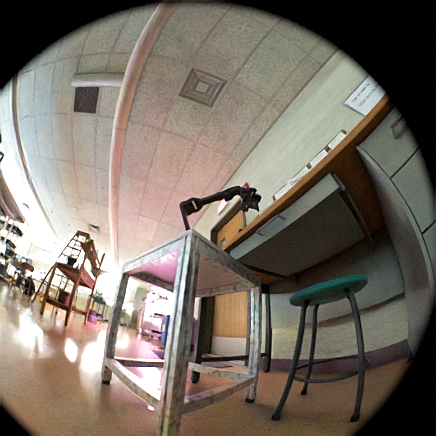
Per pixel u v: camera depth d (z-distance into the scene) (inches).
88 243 83.23
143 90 58.07
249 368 20.07
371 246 18.77
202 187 123.35
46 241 253.72
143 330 165.43
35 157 86.20
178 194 132.57
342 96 20.37
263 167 73.50
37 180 112.42
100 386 15.81
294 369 12.91
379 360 8.98
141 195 136.57
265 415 11.30
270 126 70.71
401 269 10.02
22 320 26.60
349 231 17.45
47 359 15.43
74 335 46.25
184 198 136.08
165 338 100.99
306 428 5.32
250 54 32.73
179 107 68.96
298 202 17.57
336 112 26.79
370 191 12.11
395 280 11.38
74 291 69.21
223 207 105.61
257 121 70.18
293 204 18.41
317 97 33.81
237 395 20.11
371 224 17.05
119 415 9.75
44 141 74.90
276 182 61.67
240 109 65.75
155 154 99.67
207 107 67.74
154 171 113.03
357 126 6.80
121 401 13.41
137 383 12.63
